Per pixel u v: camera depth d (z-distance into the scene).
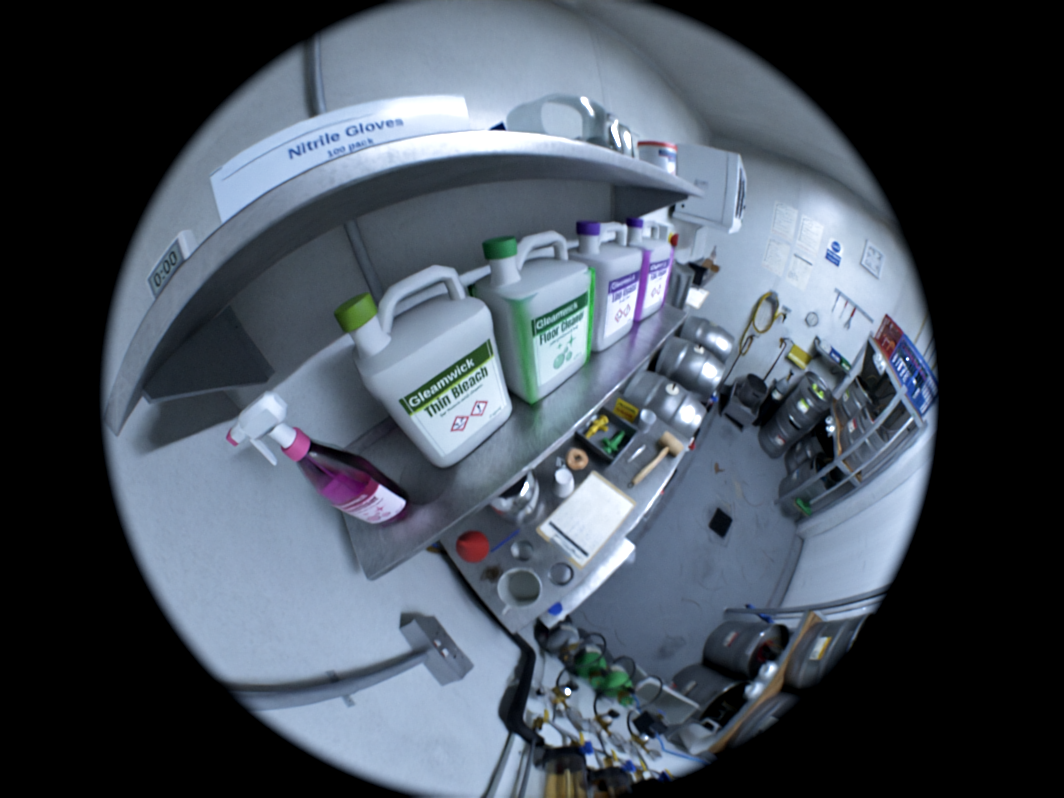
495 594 0.605
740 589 0.801
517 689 0.247
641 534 1.357
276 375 0.263
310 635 0.099
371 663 0.132
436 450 0.327
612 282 0.397
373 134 0.077
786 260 0.819
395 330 0.260
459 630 0.398
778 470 1.297
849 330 0.499
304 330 0.272
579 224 0.347
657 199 0.434
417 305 0.303
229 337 0.157
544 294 0.300
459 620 0.447
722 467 1.525
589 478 0.859
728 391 1.961
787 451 1.371
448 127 0.106
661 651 0.708
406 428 0.279
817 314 0.765
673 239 0.733
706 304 1.732
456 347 0.261
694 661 0.546
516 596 0.590
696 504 1.392
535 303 0.300
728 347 1.451
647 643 0.788
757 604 0.635
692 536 1.237
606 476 0.856
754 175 0.595
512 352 0.367
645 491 0.782
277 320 0.228
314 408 0.344
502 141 0.099
